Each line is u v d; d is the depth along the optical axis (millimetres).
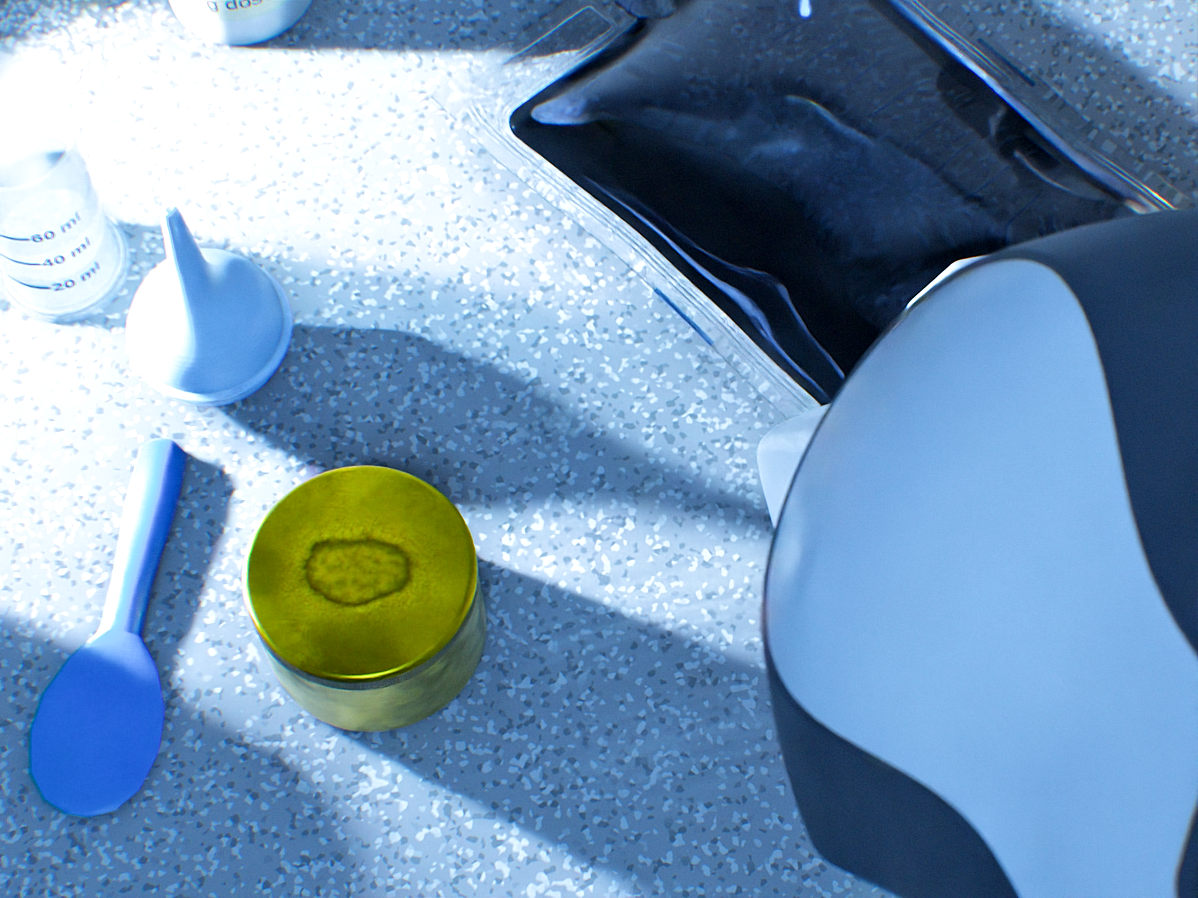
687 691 895
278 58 997
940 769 316
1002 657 311
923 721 320
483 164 979
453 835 874
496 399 939
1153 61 1000
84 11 1005
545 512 922
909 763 322
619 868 870
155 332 897
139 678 891
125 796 874
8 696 892
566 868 870
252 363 905
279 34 1002
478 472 928
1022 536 315
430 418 936
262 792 879
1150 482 308
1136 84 996
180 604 907
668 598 909
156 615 905
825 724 341
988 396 330
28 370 943
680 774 884
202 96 990
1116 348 324
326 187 974
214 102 989
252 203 971
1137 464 310
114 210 970
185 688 894
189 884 866
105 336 948
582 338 950
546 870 870
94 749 881
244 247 964
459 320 952
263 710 891
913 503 331
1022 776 302
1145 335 324
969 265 360
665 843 874
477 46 1000
